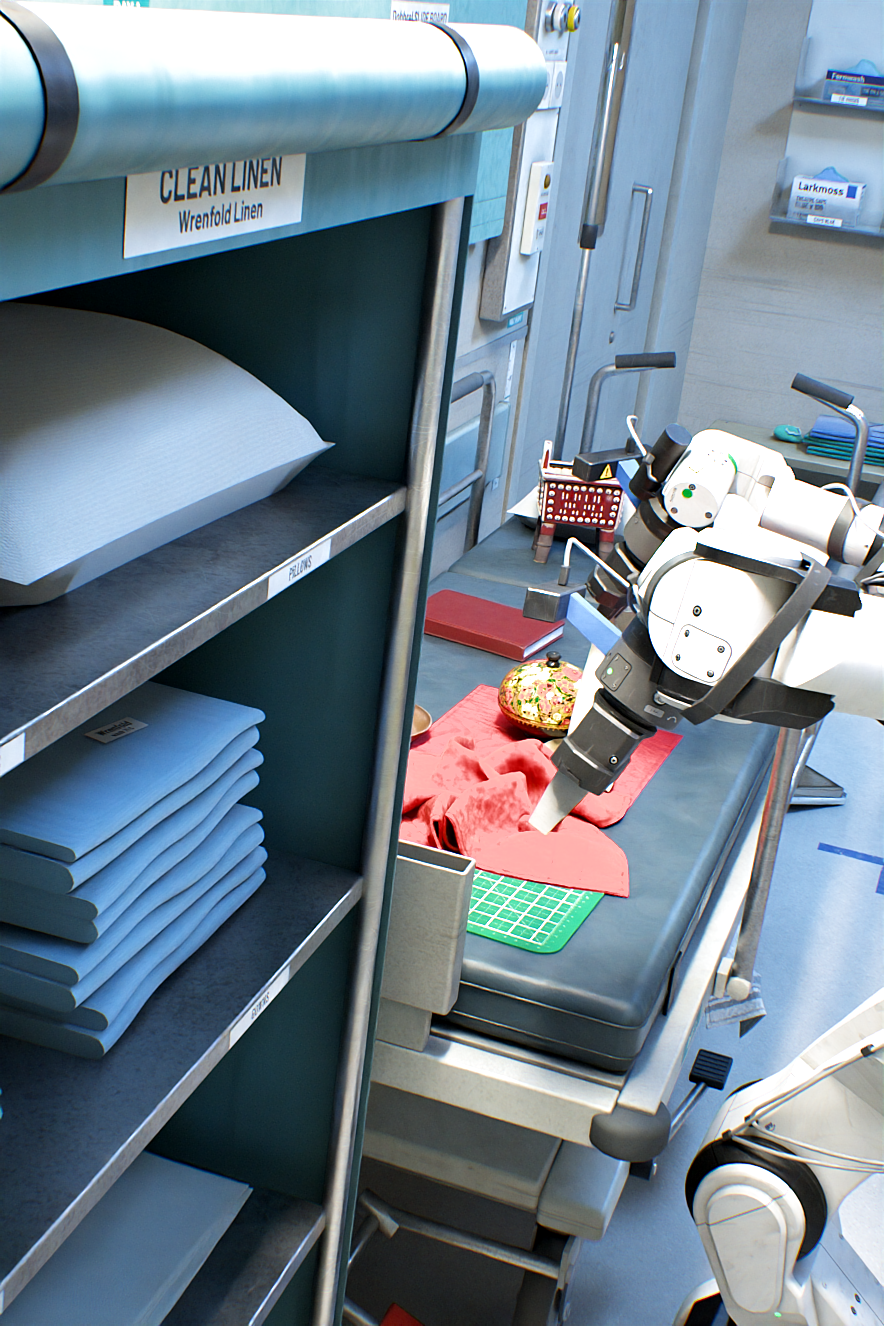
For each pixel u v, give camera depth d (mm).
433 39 1120
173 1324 1551
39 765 1310
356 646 1542
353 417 1477
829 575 1259
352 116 992
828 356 5587
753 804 2483
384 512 1413
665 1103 1850
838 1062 1728
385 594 1518
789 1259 1779
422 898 1740
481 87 1187
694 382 5749
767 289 5585
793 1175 1775
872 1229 2686
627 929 1922
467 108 1172
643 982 1827
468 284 3352
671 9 4520
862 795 4189
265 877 1561
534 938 1875
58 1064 1271
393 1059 1830
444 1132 2231
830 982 3357
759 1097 1850
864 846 3930
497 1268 2506
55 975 1247
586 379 4539
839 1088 1747
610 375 3603
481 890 1961
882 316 5498
